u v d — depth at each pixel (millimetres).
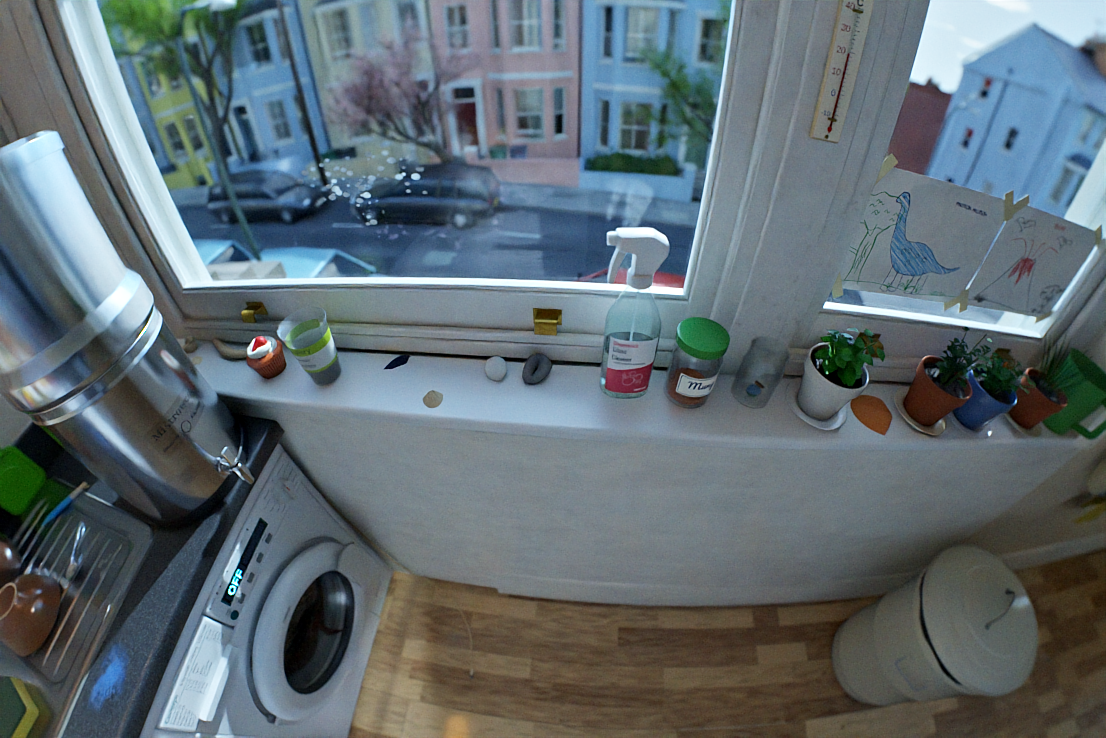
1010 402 481
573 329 677
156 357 451
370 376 687
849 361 500
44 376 298
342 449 747
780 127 397
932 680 631
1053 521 796
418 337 706
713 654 1107
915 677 679
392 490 843
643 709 1005
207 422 551
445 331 689
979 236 457
